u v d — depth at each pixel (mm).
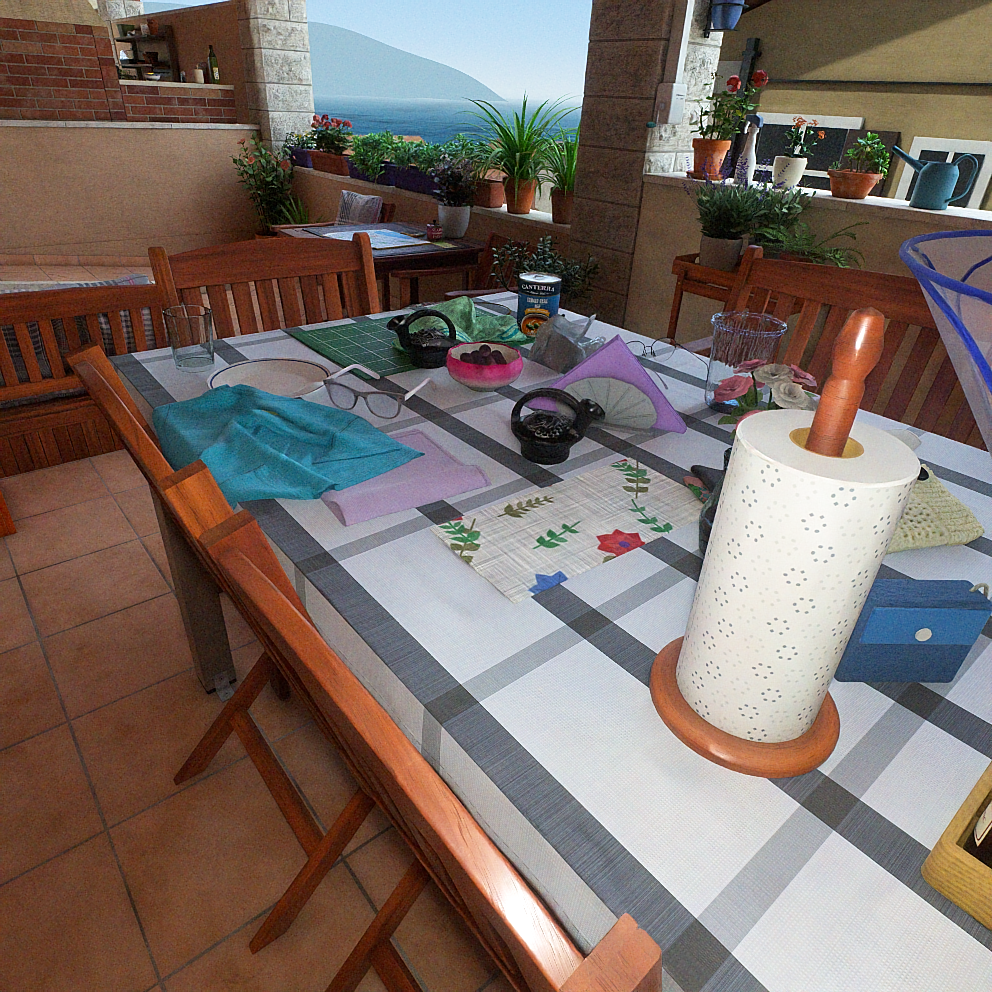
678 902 420
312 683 460
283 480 842
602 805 476
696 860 444
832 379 415
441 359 1209
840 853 453
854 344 395
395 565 707
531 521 788
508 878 326
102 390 761
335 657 416
